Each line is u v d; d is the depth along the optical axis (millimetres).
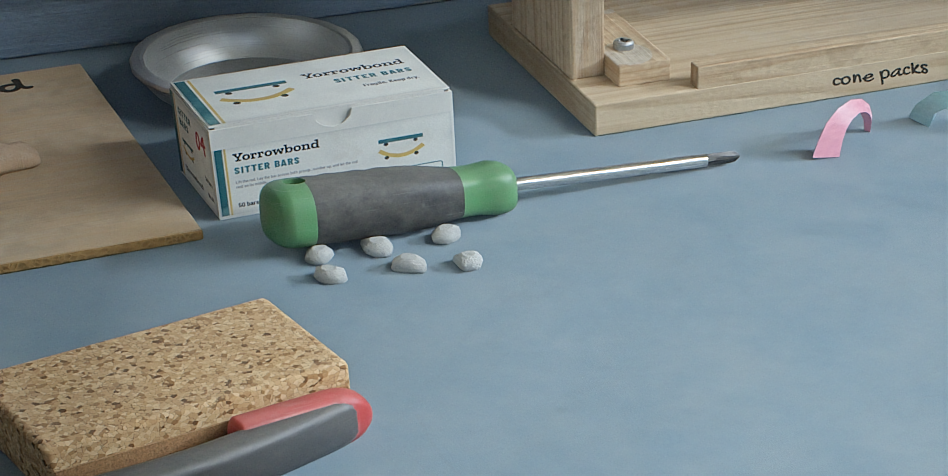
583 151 1068
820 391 900
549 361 915
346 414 852
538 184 1018
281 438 834
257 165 998
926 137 1086
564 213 1018
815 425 880
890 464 859
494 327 936
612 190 1036
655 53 1091
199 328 879
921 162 1064
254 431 833
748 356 921
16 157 1026
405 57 1041
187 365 857
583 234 1002
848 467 857
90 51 1151
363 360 914
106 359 859
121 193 1015
